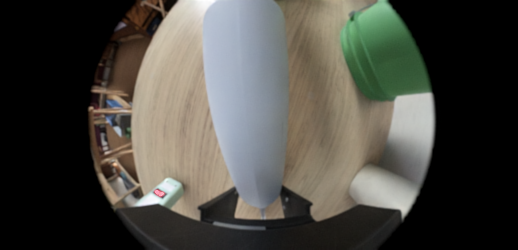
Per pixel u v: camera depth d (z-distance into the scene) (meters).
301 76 0.102
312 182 0.121
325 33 0.095
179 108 0.097
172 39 0.083
